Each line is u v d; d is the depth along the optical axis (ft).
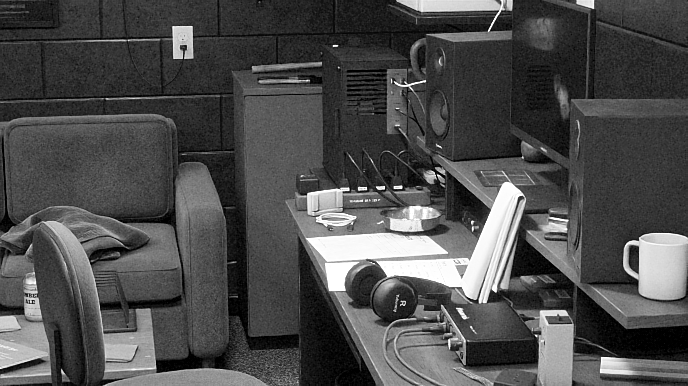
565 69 9.520
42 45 16.473
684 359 8.442
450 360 8.442
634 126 7.912
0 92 16.507
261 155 15.588
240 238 16.619
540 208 9.783
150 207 15.970
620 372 8.148
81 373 9.423
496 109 11.569
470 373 8.213
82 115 16.708
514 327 8.510
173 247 15.280
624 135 7.924
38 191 15.728
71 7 16.437
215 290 14.555
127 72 16.688
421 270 10.305
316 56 16.999
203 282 14.515
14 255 14.847
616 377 8.126
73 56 16.553
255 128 15.516
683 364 8.281
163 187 15.973
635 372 8.135
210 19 16.714
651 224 8.026
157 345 14.642
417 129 15.803
